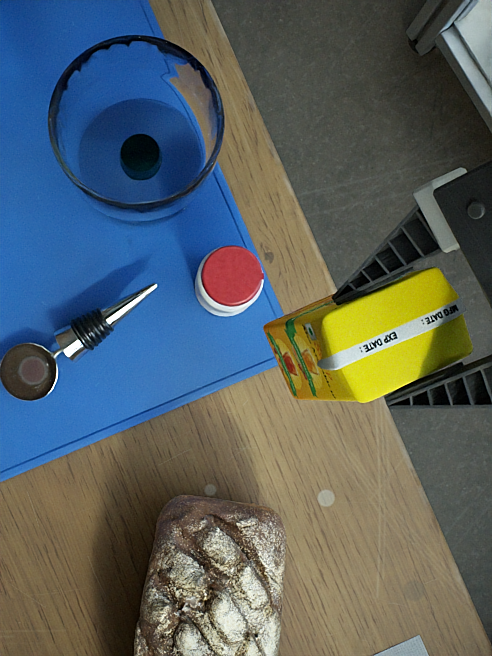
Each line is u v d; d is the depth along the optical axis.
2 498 0.883
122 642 0.877
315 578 0.880
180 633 0.774
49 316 0.888
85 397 0.885
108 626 0.878
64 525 0.882
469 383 0.522
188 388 0.885
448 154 1.790
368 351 0.534
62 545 0.881
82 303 0.888
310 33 1.800
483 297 1.779
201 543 0.785
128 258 0.890
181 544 0.793
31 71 0.898
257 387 0.887
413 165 1.789
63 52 0.899
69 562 0.880
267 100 1.795
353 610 0.878
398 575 0.880
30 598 0.879
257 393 0.887
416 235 0.521
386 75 1.797
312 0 1.803
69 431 0.883
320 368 0.572
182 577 0.779
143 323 0.888
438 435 1.768
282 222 0.894
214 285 0.792
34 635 0.877
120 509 0.882
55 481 0.883
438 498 1.763
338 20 1.801
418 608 0.878
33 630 0.877
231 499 0.883
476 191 0.473
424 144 1.791
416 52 1.795
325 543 0.881
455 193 0.478
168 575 0.784
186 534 0.794
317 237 1.783
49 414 0.884
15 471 0.882
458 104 1.795
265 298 0.889
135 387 0.885
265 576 0.796
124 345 0.887
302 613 0.878
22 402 0.884
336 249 1.783
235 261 0.793
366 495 0.883
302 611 0.878
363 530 0.882
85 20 0.900
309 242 0.893
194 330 0.887
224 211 0.892
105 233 0.891
